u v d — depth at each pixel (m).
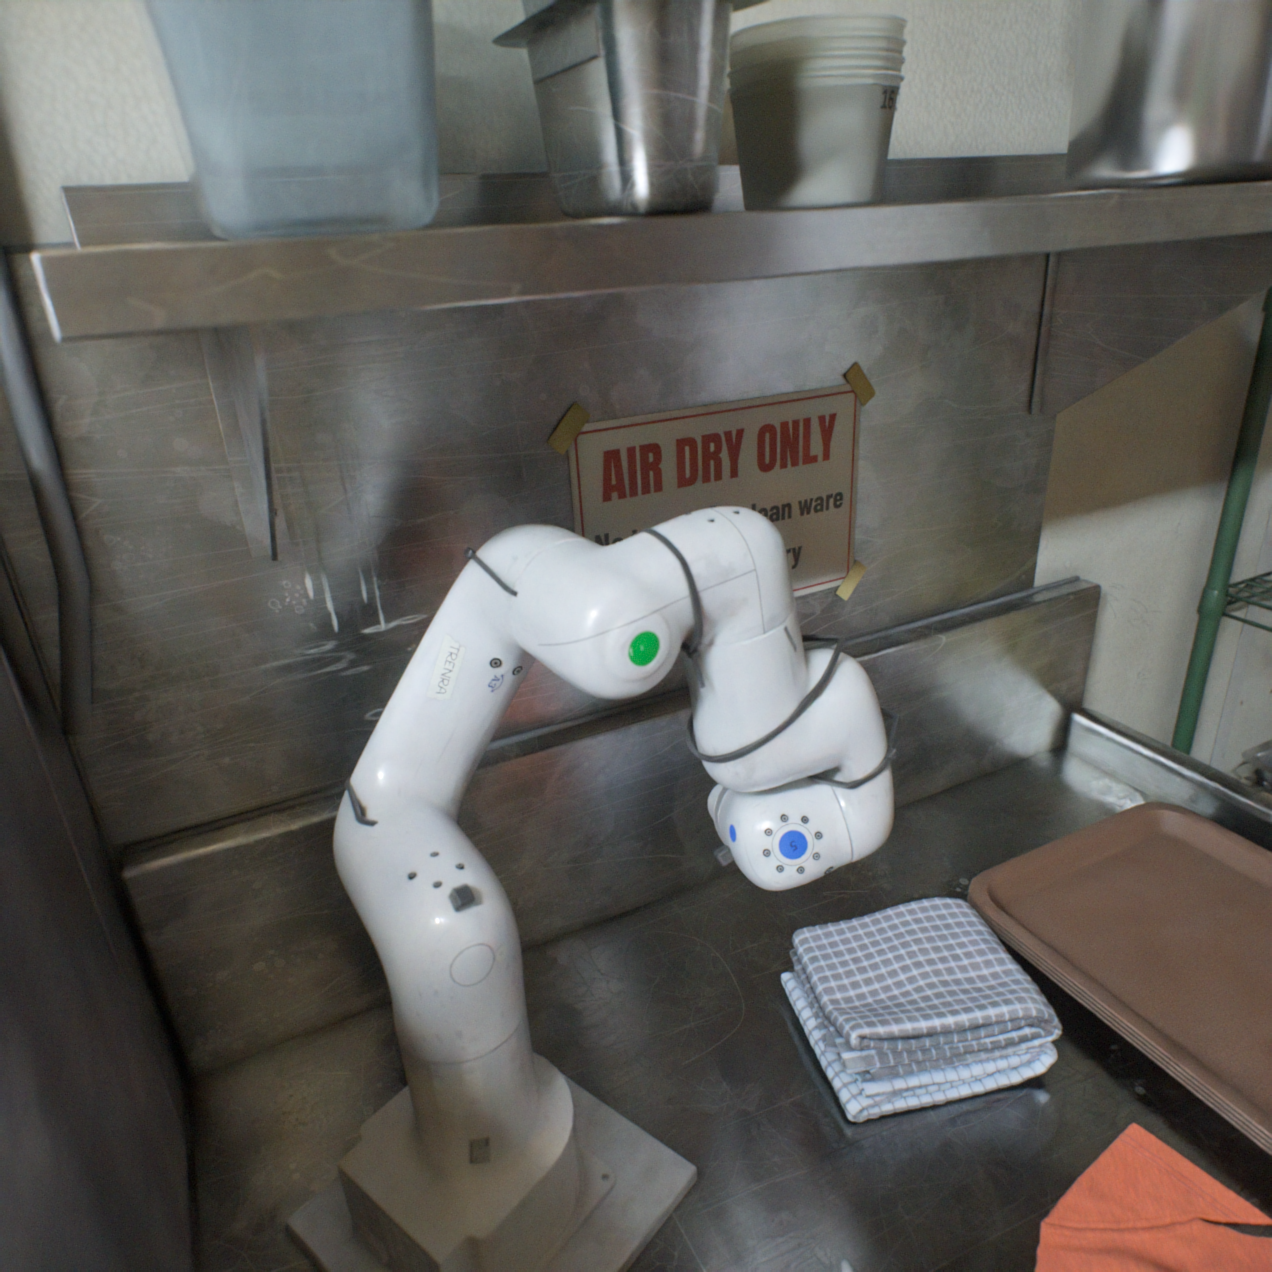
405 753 0.600
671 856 0.923
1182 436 1.104
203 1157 0.697
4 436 0.580
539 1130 0.600
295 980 0.778
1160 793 1.039
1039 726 1.124
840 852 0.652
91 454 0.604
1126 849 0.942
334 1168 0.683
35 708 0.578
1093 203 0.521
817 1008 0.736
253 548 0.667
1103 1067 0.728
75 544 0.596
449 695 0.601
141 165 0.564
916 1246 0.610
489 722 0.628
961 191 0.823
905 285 0.846
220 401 0.624
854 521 0.916
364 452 0.682
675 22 0.451
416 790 0.601
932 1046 0.683
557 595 0.510
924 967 0.743
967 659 1.020
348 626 0.723
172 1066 0.727
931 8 0.763
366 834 0.571
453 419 0.703
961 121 0.814
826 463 0.875
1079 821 1.015
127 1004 0.624
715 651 0.558
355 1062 0.770
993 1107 0.701
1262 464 1.197
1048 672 1.094
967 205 0.483
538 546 0.555
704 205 0.508
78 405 0.592
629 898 0.918
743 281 0.772
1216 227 0.572
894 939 0.775
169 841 0.712
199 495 0.642
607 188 0.503
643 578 0.504
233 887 0.723
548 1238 0.596
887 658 0.963
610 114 0.475
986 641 1.024
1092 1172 0.648
